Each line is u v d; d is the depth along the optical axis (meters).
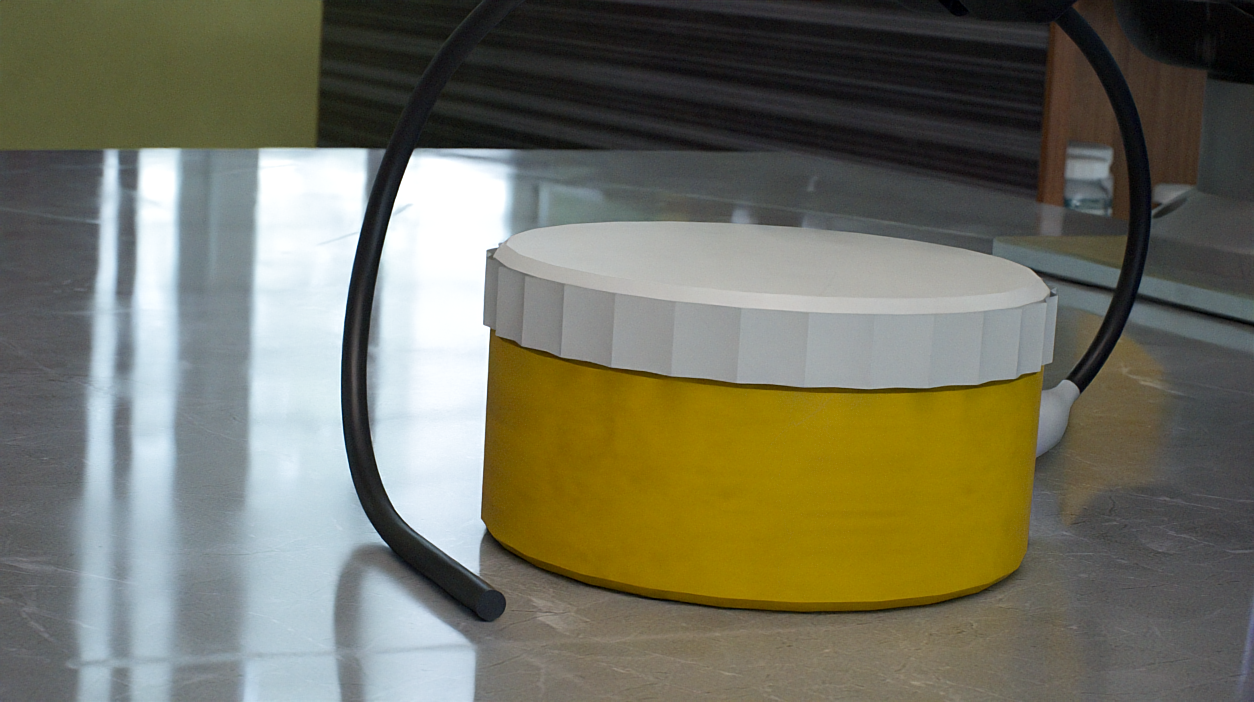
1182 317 0.690
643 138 2.122
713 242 0.407
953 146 1.726
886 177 1.068
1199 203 0.743
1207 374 0.593
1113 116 2.188
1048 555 0.402
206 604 0.345
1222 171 0.741
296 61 3.978
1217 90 0.742
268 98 3.966
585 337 0.361
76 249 0.700
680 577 0.358
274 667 0.318
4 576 0.352
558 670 0.324
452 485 0.429
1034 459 0.390
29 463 0.426
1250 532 0.425
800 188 0.995
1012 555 0.380
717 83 2.009
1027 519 0.390
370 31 2.646
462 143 2.447
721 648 0.339
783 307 0.350
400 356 0.554
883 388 0.355
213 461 0.437
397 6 2.580
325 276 0.673
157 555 0.370
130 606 0.342
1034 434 0.386
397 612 0.347
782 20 1.918
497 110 2.375
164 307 0.605
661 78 2.091
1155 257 0.741
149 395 0.493
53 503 0.398
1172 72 2.214
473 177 0.964
